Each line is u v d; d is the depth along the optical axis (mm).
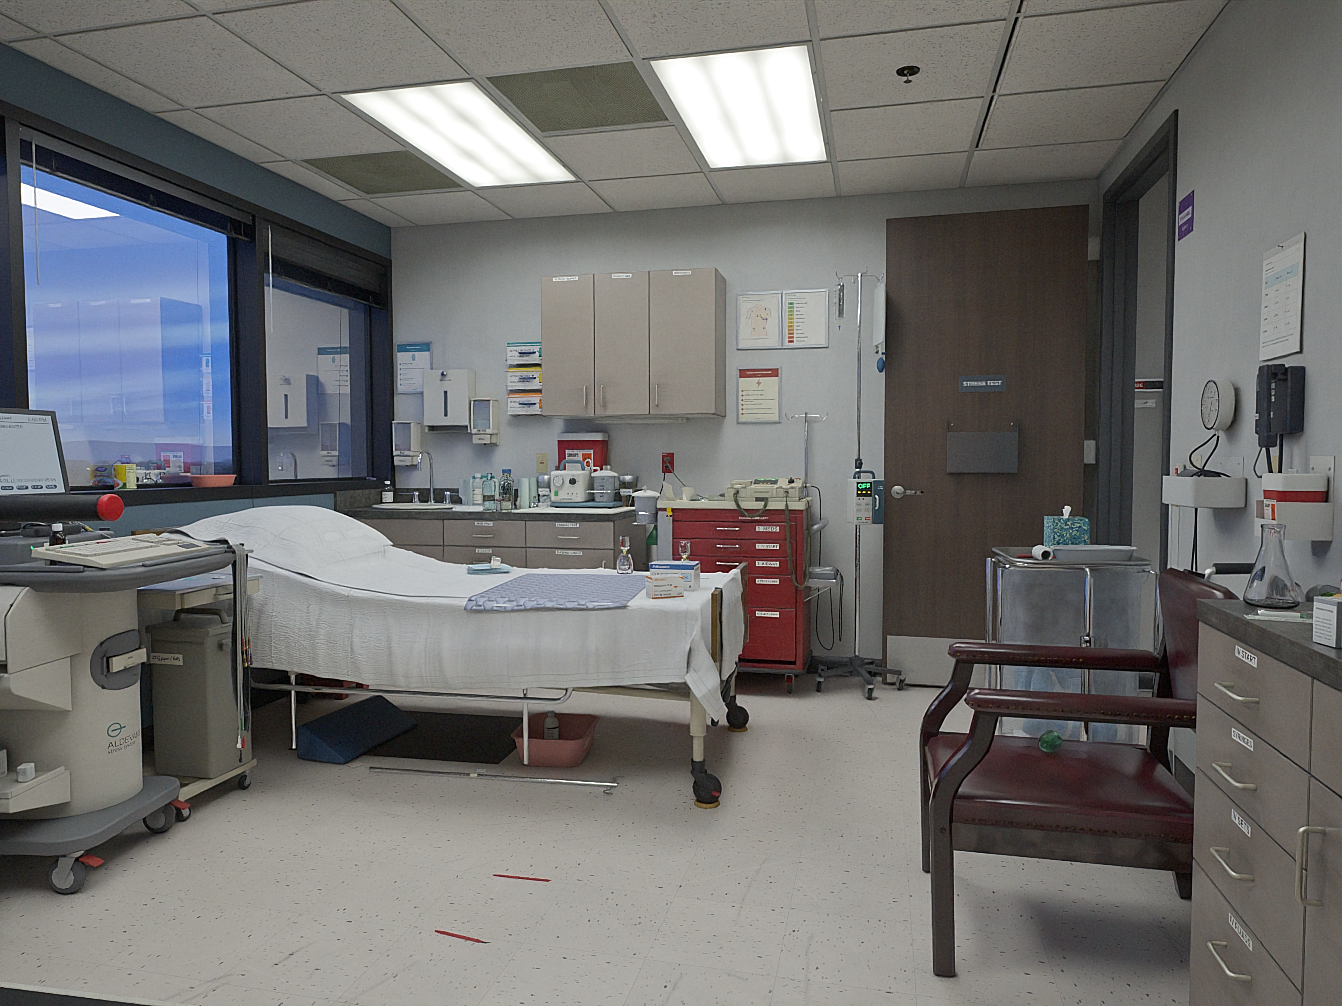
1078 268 4205
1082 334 4214
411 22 2777
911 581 4475
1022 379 4293
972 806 1947
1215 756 1572
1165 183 4282
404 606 3111
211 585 2882
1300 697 1259
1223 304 2753
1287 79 2331
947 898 1962
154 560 2420
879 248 4603
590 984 1949
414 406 5257
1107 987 1934
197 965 2025
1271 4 2431
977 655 2402
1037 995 1906
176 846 2652
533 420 5088
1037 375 4274
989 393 4336
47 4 2663
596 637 2965
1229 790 1509
